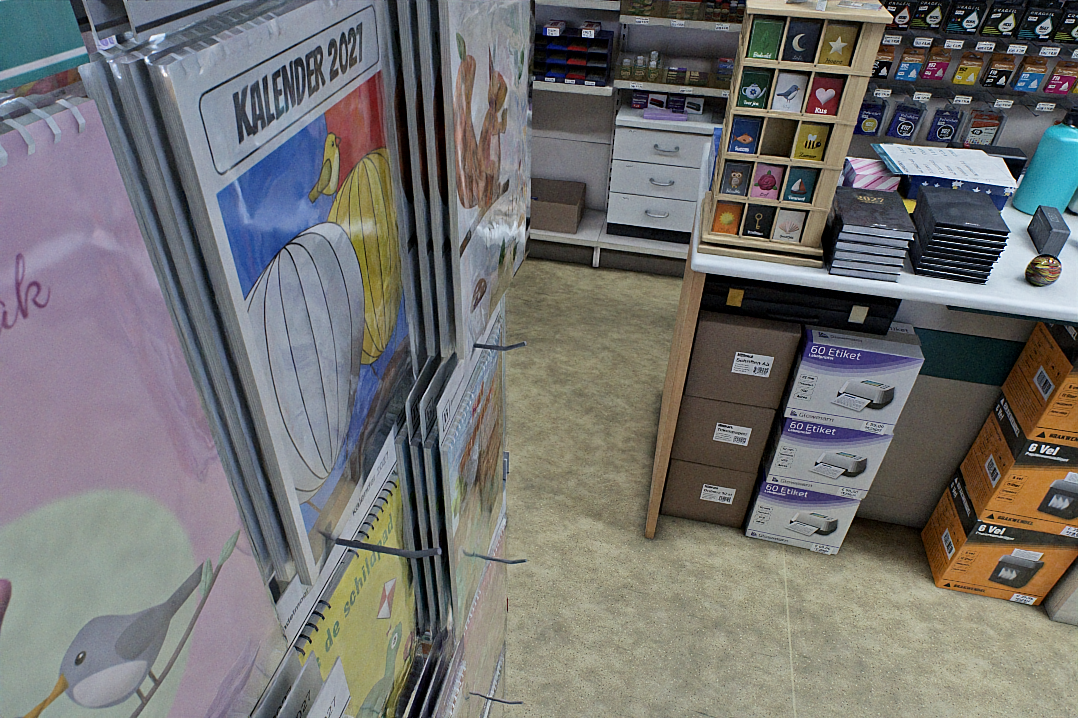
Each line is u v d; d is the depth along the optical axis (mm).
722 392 1967
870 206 1553
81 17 225
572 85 3139
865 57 1325
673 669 1883
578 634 1958
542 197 3811
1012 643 1973
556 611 2015
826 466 2003
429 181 475
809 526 2155
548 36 3092
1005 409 1879
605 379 2884
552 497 2361
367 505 507
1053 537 1909
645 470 2474
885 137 3279
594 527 2264
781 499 2119
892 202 1574
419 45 423
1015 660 1932
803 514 2132
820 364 1811
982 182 1706
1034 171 1798
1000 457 1863
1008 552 1974
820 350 1787
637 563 2156
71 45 187
